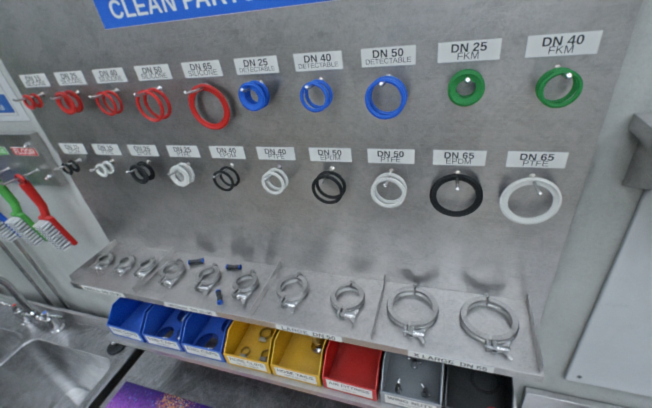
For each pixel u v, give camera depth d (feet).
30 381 4.455
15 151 3.154
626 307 2.160
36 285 4.735
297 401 3.347
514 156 1.823
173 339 3.304
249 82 1.914
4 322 4.736
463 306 2.284
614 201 1.869
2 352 5.230
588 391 2.723
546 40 1.508
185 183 2.521
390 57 1.740
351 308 2.391
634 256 1.963
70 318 4.550
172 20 1.987
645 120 1.532
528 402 2.909
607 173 1.802
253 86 1.917
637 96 1.583
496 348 2.014
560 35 1.484
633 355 2.348
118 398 3.595
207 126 2.276
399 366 2.804
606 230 1.970
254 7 1.808
